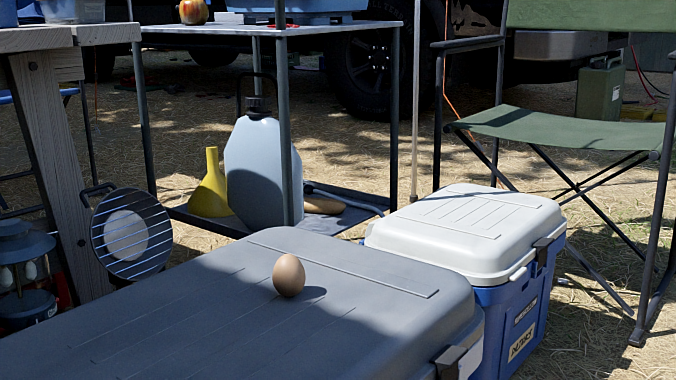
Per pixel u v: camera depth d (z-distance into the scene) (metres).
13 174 2.833
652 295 1.655
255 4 1.389
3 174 2.900
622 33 4.065
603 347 1.418
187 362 0.648
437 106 1.614
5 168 3.034
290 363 0.645
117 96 5.240
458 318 0.786
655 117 3.845
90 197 2.569
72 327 0.720
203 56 7.401
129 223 1.285
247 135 1.401
